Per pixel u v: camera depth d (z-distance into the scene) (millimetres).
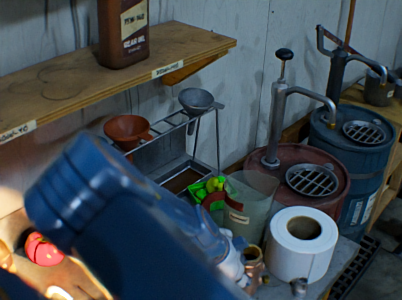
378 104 2124
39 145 974
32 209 369
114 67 849
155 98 1214
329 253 952
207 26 1258
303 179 1462
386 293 2038
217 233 701
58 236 362
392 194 2587
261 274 1004
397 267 2184
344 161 1683
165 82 1193
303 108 1968
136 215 356
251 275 893
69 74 837
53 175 375
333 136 1721
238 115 1572
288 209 1037
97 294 932
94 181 363
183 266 337
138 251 347
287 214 1022
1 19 781
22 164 956
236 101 1527
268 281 975
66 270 982
